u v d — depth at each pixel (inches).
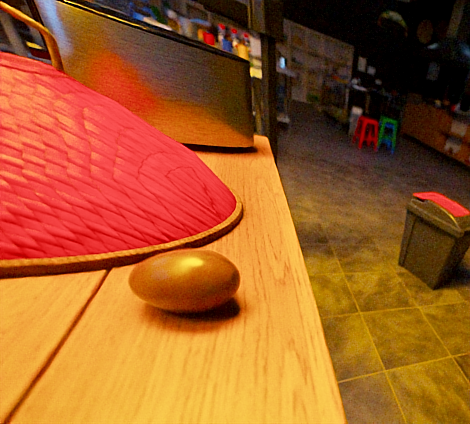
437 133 253.08
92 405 7.98
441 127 251.38
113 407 8.01
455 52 237.55
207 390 8.74
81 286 10.99
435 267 66.73
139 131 14.20
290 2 304.30
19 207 10.92
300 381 9.55
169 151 14.94
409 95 293.82
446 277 70.60
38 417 7.64
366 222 94.42
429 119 263.96
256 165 26.44
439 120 250.45
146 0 107.88
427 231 66.35
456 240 61.04
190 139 24.70
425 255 68.74
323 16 318.67
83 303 10.44
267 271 13.94
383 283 66.73
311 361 10.26
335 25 326.00
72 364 8.73
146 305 10.82
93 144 12.49
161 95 22.58
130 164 13.01
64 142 11.97
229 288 10.50
